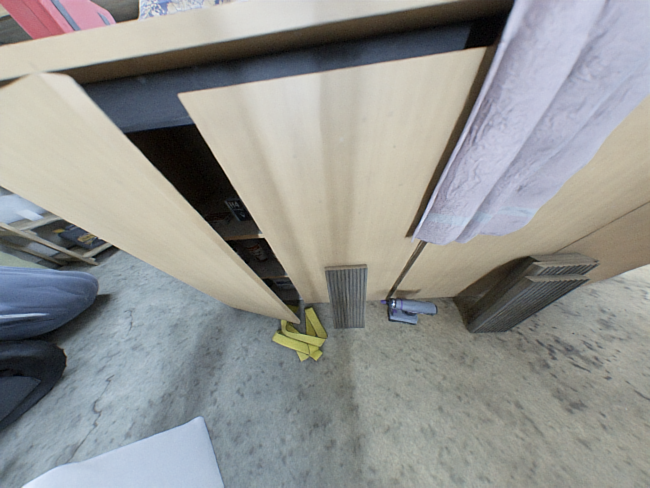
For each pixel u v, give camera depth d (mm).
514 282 525
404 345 688
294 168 284
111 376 707
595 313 713
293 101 213
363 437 500
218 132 239
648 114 229
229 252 308
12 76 192
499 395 542
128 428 569
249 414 567
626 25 146
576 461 430
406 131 241
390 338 716
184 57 195
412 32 199
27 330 778
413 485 426
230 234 481
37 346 642
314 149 260
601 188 325
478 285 717
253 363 692
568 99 185
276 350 724
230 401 600
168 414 588
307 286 702
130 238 366
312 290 739
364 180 304
